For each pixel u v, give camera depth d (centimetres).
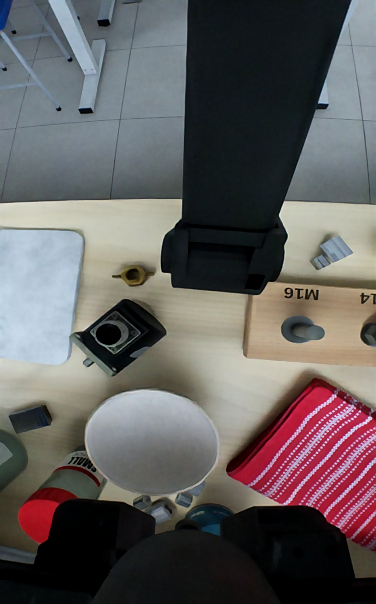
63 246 28.4
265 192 10.9
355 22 105.4
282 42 6.6
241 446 26.3
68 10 80.4
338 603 5.9
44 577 7.0
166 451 25.1
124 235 28.8
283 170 10.0
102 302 28.6
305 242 26.8
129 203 28.9
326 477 24.2
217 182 10.8
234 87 7.8
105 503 9.4
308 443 24.5
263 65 7.2
